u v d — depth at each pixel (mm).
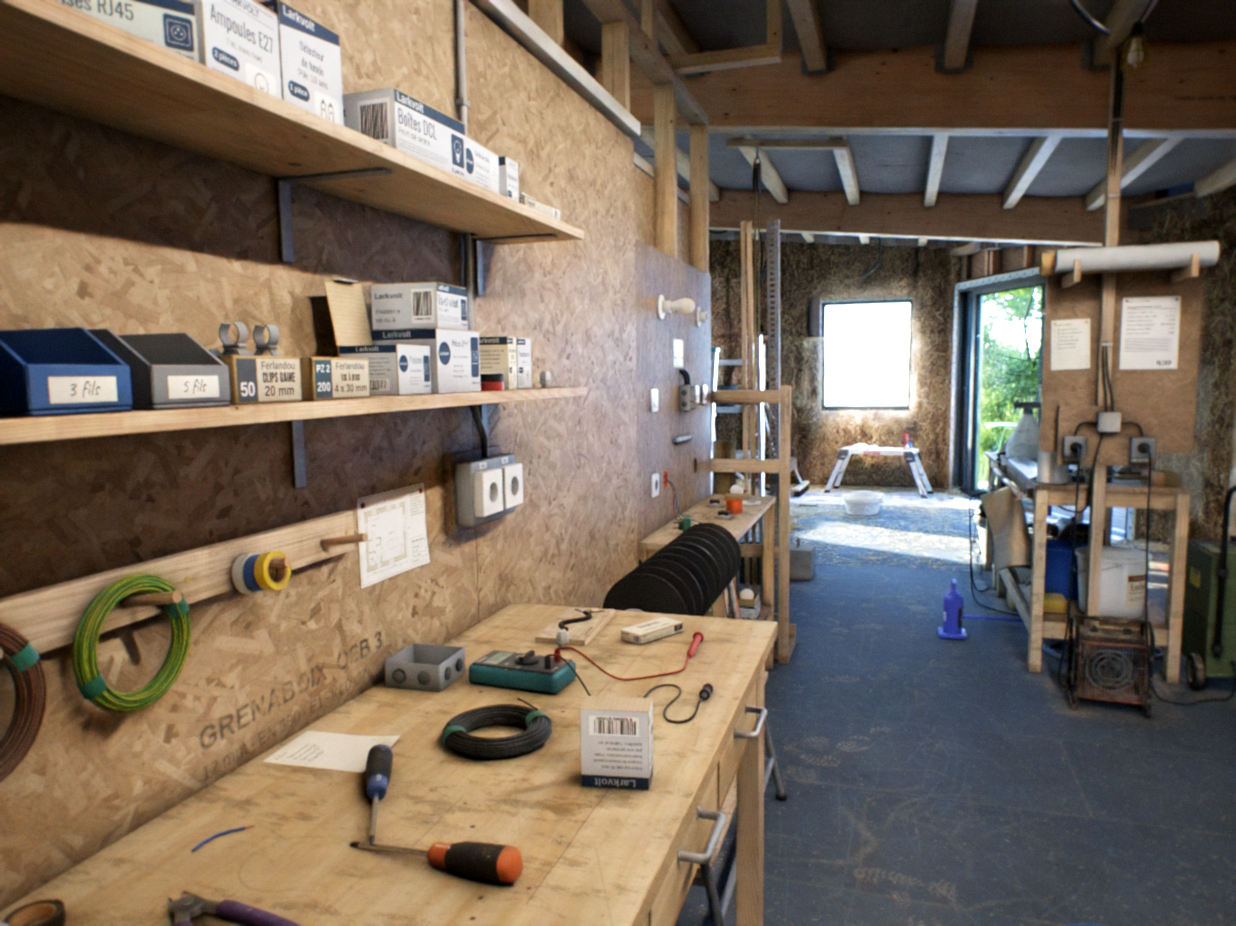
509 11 1841
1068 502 3847
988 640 4423
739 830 1761
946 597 4475
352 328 1308
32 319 877
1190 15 3436
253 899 861
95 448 949
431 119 1255
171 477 1049
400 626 1542
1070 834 2579
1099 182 6438
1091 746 3173
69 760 927
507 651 1505
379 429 1467
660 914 1009
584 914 829
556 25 2202
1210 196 6048
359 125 1191
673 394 3369
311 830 990
